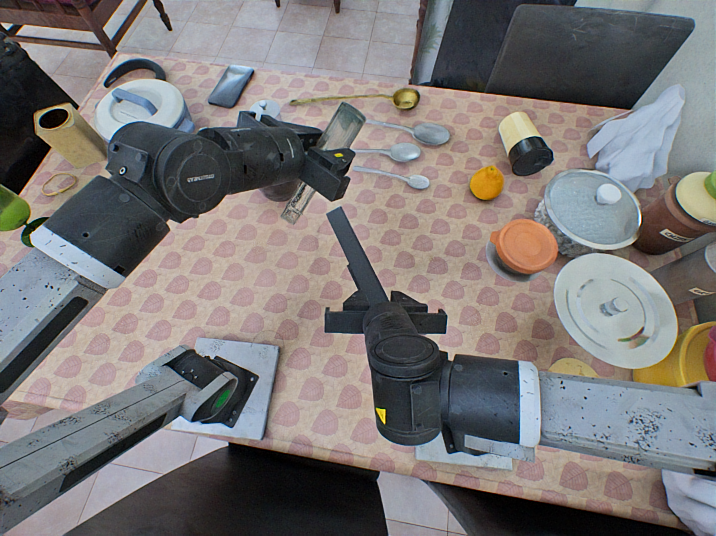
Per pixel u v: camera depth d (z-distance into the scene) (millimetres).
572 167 792
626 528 569
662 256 698
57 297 205
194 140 235
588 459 549
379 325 342
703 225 581
